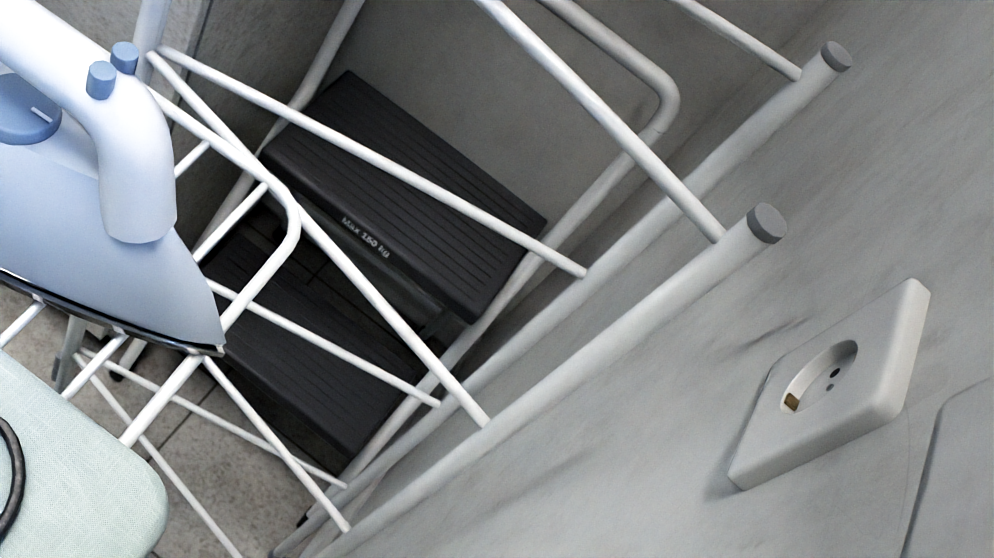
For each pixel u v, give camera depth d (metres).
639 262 0.838
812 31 0.811
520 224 1.117
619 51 0.840
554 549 0.511
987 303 0.272
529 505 0.616
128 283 0.446
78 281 0.453
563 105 1.144
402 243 1.062
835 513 0.284
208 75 0.660
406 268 1.067
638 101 1.072
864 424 0.295
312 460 1.455
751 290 0.505
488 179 1.134
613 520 0.462
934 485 0.155
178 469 1.403
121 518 0.422
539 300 1.257
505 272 1.082
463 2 1.127
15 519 0.412
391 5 1.197
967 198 0.328
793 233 0.501
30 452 0.425
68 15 0.895
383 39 1.245
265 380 1.228
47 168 0.417
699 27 0.956
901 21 0.558
